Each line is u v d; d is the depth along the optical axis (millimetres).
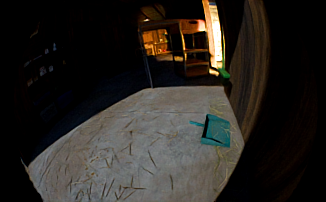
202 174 470
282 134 203
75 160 601
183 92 1317
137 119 989
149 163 585
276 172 177
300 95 115
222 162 497
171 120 902
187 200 364
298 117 126
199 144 647
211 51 2107
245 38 424
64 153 657
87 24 2973
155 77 2095
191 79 1686
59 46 1244
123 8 2765
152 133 805
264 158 291
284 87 198
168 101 1183
